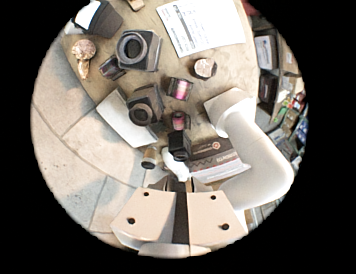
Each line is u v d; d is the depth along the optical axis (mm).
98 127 268
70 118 170
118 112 267
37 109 68
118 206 190
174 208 54
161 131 340
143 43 97
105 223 111
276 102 616
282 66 361
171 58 191
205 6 95
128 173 314
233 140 164
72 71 184
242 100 170
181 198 66
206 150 328
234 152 252
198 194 71
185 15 118
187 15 117
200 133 339
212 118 243
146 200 62
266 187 56
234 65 182
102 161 233
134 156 394
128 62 116
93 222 86
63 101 152
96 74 208
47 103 99
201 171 275
